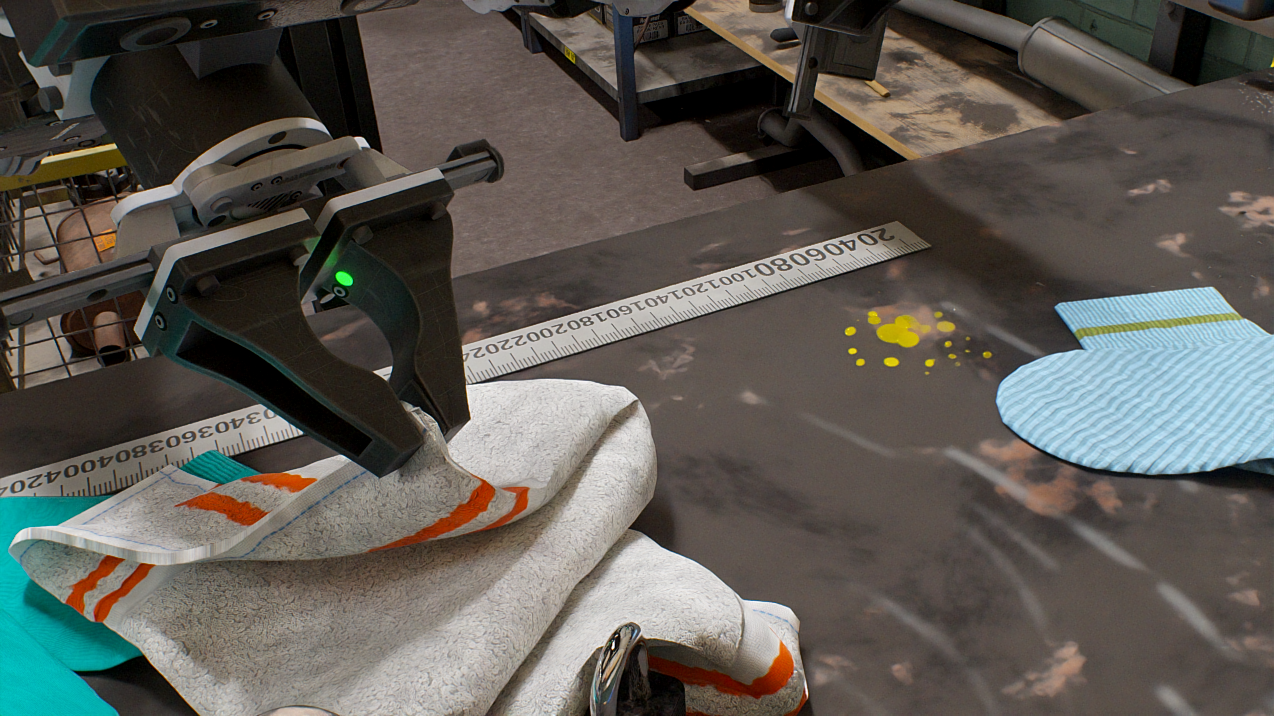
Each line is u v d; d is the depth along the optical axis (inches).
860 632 15.10
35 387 20.58
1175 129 26.85
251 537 13.85
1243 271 21.74
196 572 15.40
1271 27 49.02
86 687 14.45
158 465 18.55
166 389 20.34
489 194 103.88
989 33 77.59
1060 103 73.96
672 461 18.08
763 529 16.75
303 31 27.18
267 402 13.16
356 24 27.65
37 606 16.01
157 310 12.70
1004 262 22.43
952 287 21.79
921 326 20.78
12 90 15.77
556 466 15.17
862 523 16.75
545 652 13.67
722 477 17.72
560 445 15.52
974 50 82.06
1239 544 16.05
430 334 13.82
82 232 82.91
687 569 14.38
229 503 15.51
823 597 15.63
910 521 16.74
